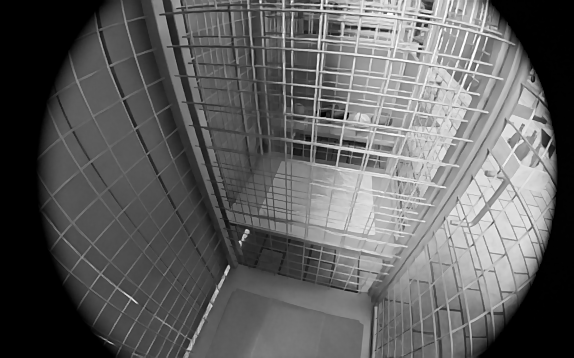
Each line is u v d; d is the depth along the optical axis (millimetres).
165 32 337
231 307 707
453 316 755
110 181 340
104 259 339
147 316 459
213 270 753
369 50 859
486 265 905
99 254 328
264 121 906
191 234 546
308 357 602
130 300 370
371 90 959
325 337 645
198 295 621
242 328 659
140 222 418
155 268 470
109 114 317
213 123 608
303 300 762
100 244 329
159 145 432
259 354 605
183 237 566
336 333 654
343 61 911
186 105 430
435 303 798
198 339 653
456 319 745
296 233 694
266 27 722
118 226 363
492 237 1017
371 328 690
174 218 520
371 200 796
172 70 374
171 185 487
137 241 410
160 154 439
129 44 318
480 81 328
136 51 334
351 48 871
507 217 1114
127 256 389
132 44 294
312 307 744
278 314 696
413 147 1613
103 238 334
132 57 303
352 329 662
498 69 281
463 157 350
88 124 286
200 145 527
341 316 722
